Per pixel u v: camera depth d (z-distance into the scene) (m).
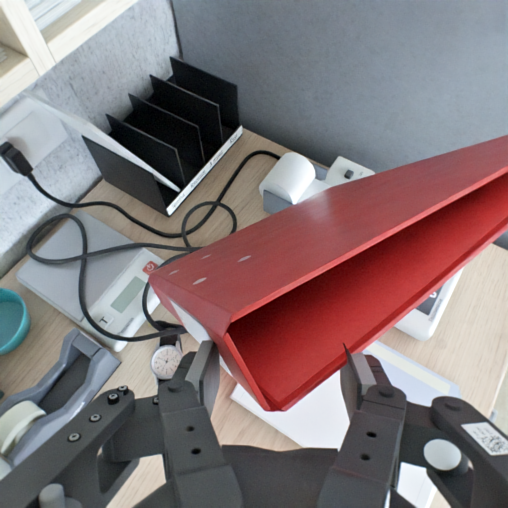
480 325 0.518
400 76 0.485
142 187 0.574
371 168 0.626
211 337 0.175
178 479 0.086
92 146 0.564
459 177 0.208
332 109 0.582
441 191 0.194
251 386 0.147
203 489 0.083
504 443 0.106
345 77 0.529
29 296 0.558
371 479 0.086
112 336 0.495
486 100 0.449
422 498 0.418
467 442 0.108
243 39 0.577
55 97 0.521
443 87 0.466
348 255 0.160
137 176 0.554
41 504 0.092
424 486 0.423
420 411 0.129
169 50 0.657
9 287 0.565
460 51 0.426
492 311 0.526
